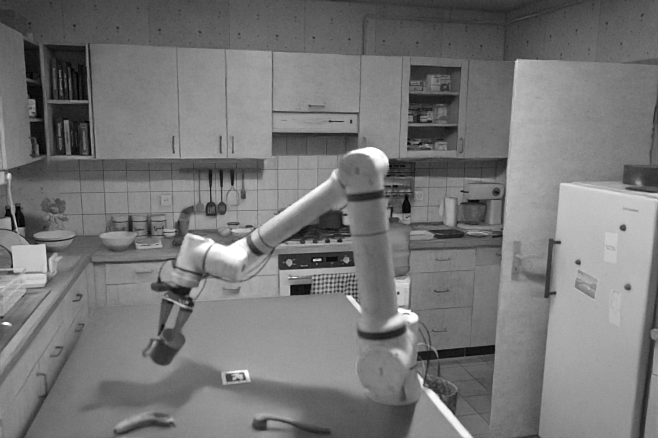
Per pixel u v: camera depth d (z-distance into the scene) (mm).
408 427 1732
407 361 1681
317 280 3536
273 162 4012
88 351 2264
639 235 2223
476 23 4171
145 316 2673
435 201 4366
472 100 3948
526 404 2991
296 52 3602
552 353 2789
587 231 2517
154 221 3735
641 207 2209
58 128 3454
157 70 3422
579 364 2594
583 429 2579
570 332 2650
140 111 3439
